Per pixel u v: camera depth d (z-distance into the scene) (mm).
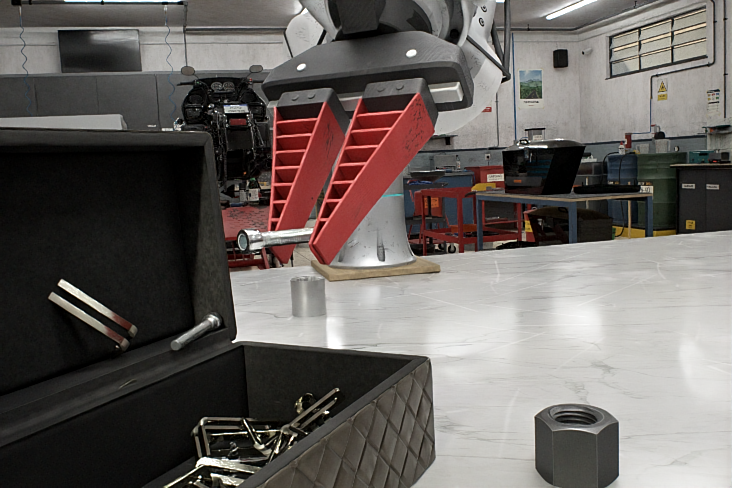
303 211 367
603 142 10189
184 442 429
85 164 420
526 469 414
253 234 323
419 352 681
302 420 409
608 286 964
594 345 673
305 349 461
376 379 438
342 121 405
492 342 704
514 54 10342
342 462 323
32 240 383
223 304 487
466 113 614
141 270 455
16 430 334
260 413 483
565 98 10632
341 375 450
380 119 368
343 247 1190
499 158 10434
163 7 7889
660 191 8250
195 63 9159
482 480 403
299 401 452
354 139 370
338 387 452
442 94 376
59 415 355
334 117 397
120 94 8579
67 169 408
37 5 7462
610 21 9745
